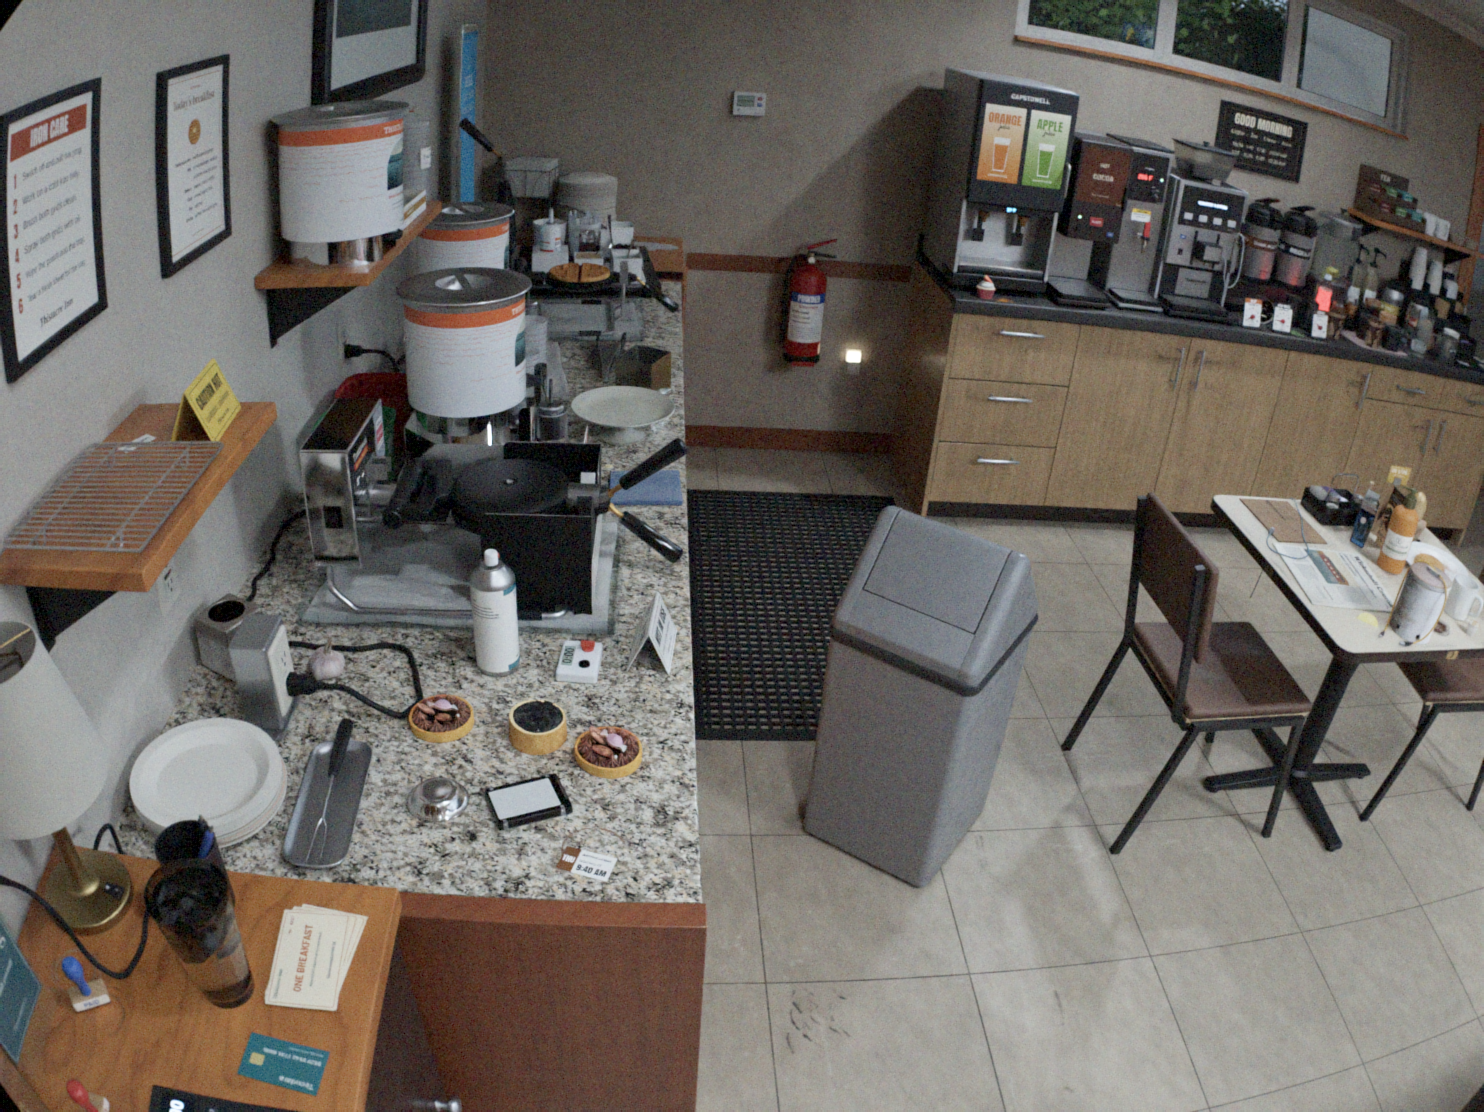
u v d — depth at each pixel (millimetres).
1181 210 3574
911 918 2326
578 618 1668
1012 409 3794
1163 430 3885
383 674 1508
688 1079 1337
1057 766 2832
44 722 768
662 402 2322
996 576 2112
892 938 2270
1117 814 2669
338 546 1609
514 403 1923
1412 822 2640
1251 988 2137
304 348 1949
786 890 2379
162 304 1278
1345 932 2276
